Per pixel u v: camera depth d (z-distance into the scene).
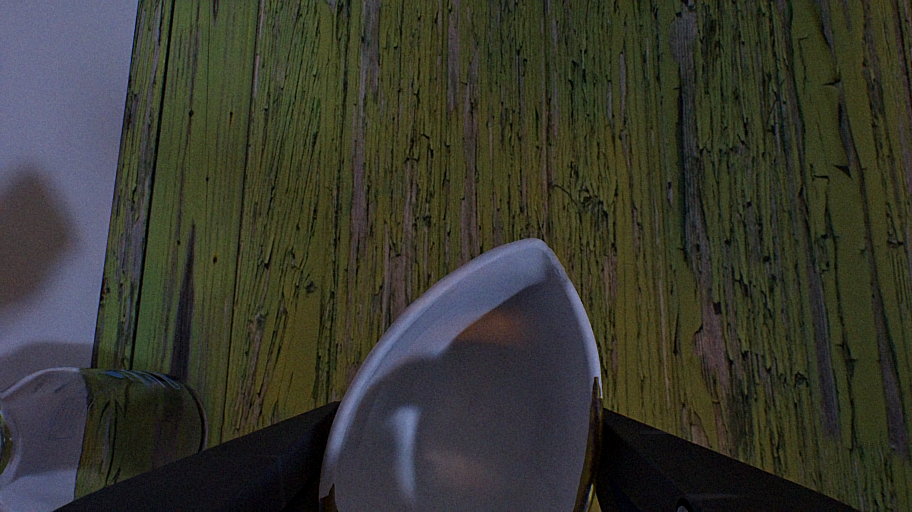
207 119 0.519
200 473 0.096
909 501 0.382
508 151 0.470
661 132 0.455
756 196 0.434
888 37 0.443
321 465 0.127
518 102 0.477
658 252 0.437
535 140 0.469
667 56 0.466
